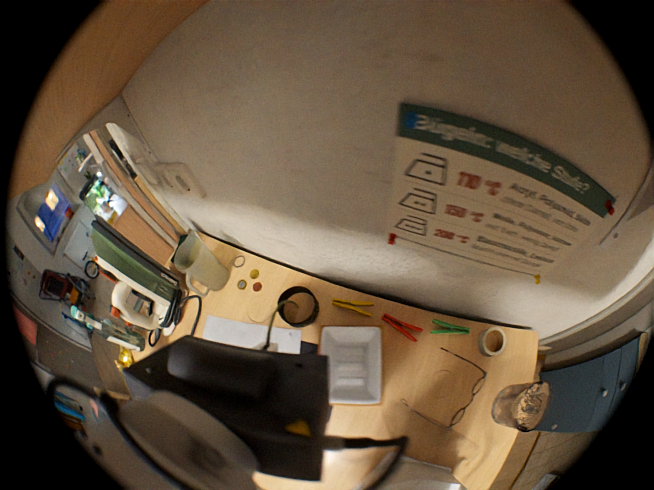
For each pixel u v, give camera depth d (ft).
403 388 0.830
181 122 0.617
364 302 1.111
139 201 3.375
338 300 1.137
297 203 0.797
